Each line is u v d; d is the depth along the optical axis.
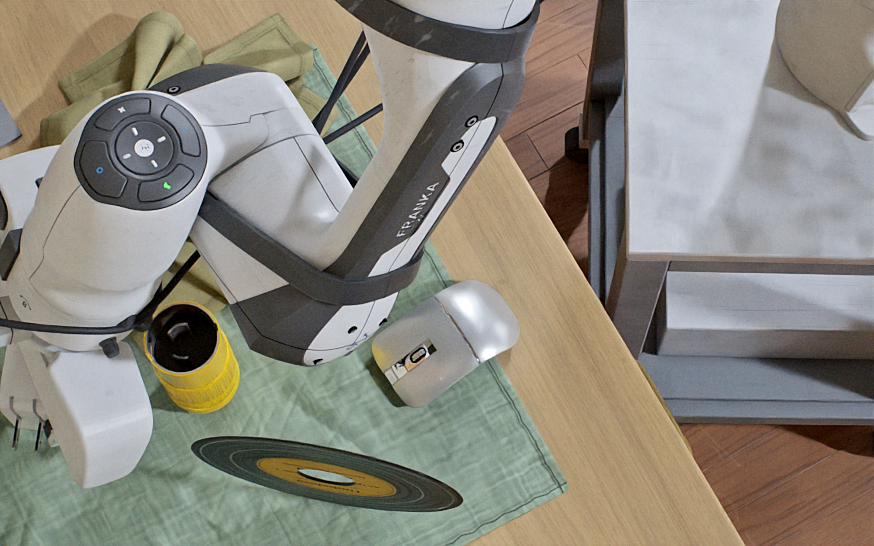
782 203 1.441
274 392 1.299
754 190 1.445
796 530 2.091
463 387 1.298
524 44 0.951
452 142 0.965
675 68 1.477
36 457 1.282
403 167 0.977
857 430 2.126
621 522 1.270
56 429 1.193
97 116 1.001
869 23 1.356
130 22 1.387
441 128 0.954
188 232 1.046
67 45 1.382
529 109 2.250
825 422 1.938
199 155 1.009
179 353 1.226
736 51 1.481
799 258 1.431
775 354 1.911
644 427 1.290
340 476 1.280
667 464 1.282
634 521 1.270
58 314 1.086
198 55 1.362
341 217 1.019
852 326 1.830
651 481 1.278
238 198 1.057
